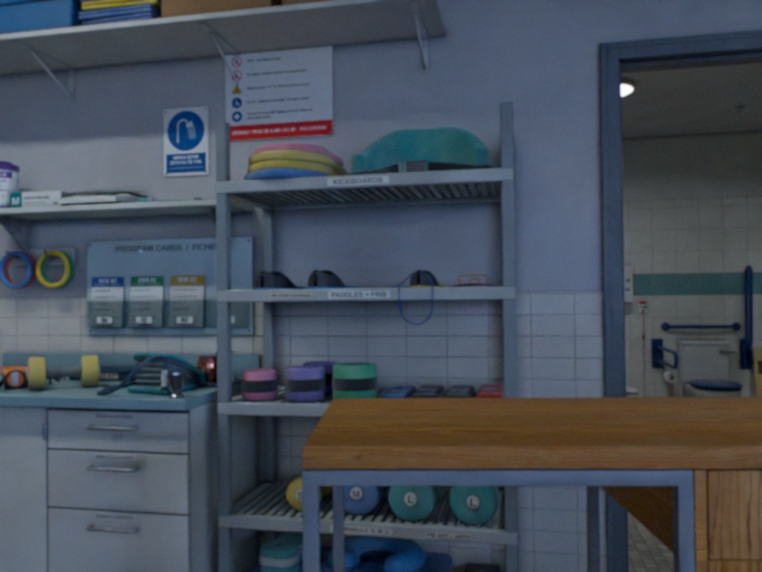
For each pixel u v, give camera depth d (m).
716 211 6.303
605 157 2.480
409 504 2.176
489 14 2.588
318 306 2.708
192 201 2.574
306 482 1.027
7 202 2.825
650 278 6.414
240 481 2.561
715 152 6.314
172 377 2.158
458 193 2.459
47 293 2.962
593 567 1.480
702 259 6.323
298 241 2.732
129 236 2.885
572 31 2.525
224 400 2.270
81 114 2.939
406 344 2.635
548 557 2.516
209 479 2.307
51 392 2.338
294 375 2.255
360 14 2.411
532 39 2.554
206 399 2.274
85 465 2.232
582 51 2.517
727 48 2.401
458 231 2.602
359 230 2.681
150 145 2.870
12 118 3.009
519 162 2.558
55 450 2.256
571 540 2.500
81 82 2.941
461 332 2.591
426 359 2.617
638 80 4.765
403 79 2.652
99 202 2.669
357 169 2.310
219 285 2.279
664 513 1.121
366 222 2.676
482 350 2.574
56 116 2.964
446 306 2.605
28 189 2.988
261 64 2.766
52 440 2.258
